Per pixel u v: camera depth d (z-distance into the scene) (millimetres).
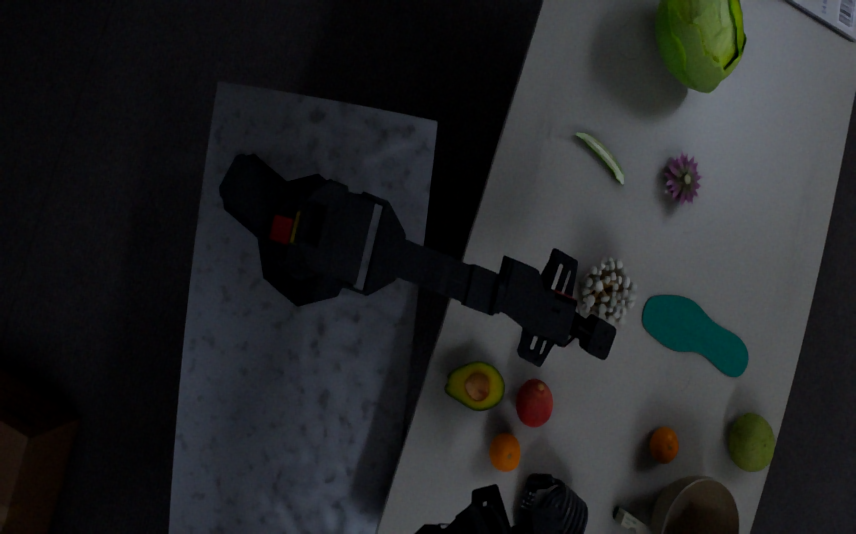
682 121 1089
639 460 1067
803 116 1127
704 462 1084
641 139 1077
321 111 1100
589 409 1056
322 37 1739
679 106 1089
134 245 1659
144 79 1669
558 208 1054
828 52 1140
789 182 1119
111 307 1647
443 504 1021
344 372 1098
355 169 1107
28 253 1615
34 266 1617
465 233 1782
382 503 1103
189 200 1683
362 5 1755
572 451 1051
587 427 1055
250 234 1081
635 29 1080
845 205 1964
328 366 1095
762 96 1115
